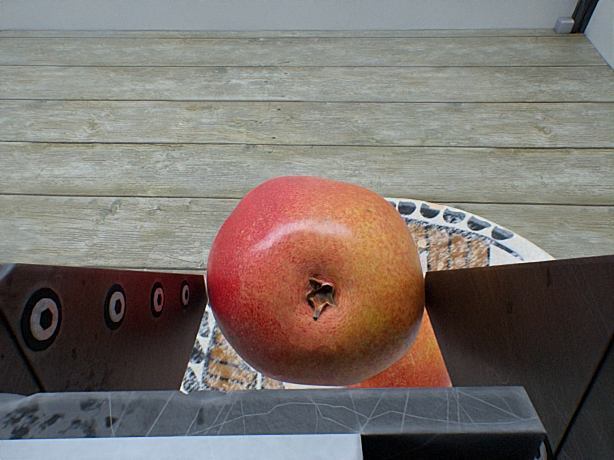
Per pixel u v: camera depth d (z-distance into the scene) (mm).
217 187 464
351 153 495
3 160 504
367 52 652
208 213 439
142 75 626
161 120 550
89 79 622
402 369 238
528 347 74
